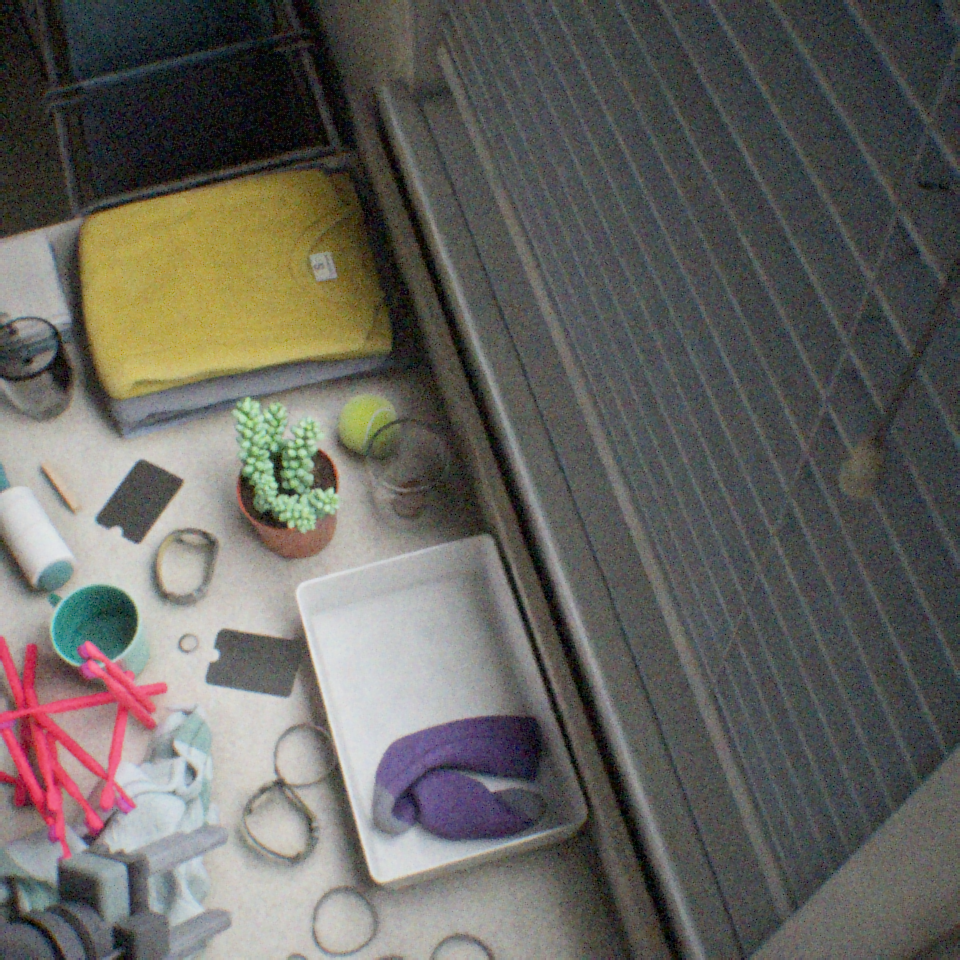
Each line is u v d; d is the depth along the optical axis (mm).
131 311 1527
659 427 899
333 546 1446
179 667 1382
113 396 1463
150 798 1237
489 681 1364
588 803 1254
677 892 951
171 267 1559
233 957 1239
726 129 686
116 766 1242
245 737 1345
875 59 540
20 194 2878
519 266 1217
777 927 932
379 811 1263
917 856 552
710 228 703
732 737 923
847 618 640
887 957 604
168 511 1470
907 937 573
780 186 603
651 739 1002
